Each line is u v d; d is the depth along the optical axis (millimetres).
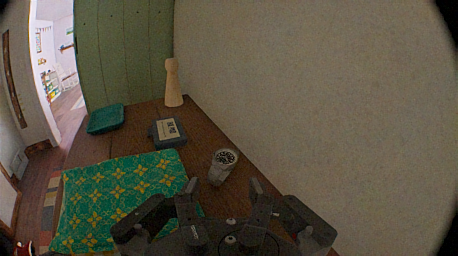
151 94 720
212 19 305
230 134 357
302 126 182
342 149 136
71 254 90
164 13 536
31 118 871
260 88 236
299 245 64
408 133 64
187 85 565
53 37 2242
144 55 602
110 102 620
